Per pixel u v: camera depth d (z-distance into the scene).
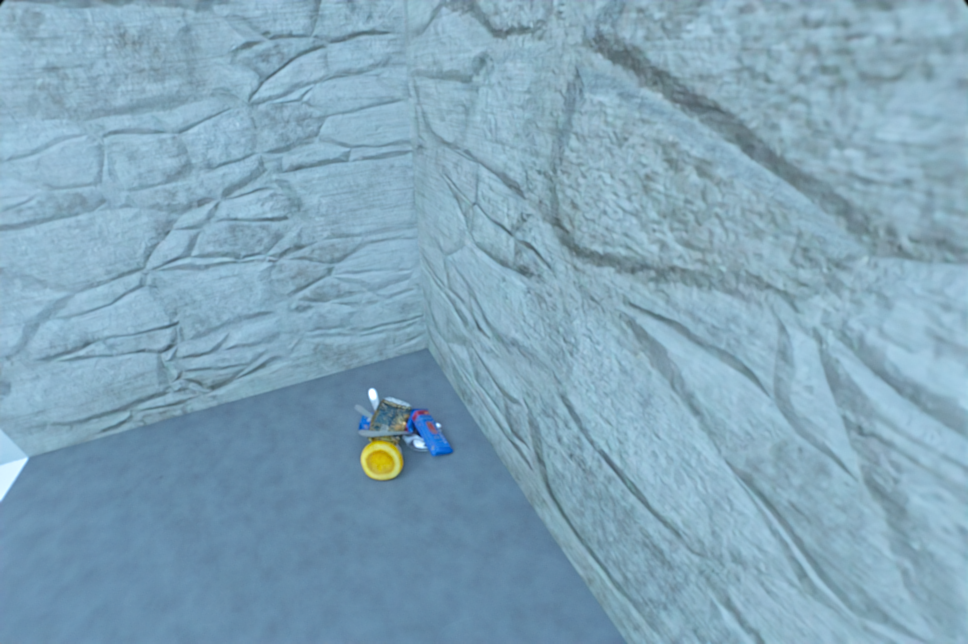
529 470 0.684
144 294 0.735
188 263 0.750
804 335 0.229
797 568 0.259
